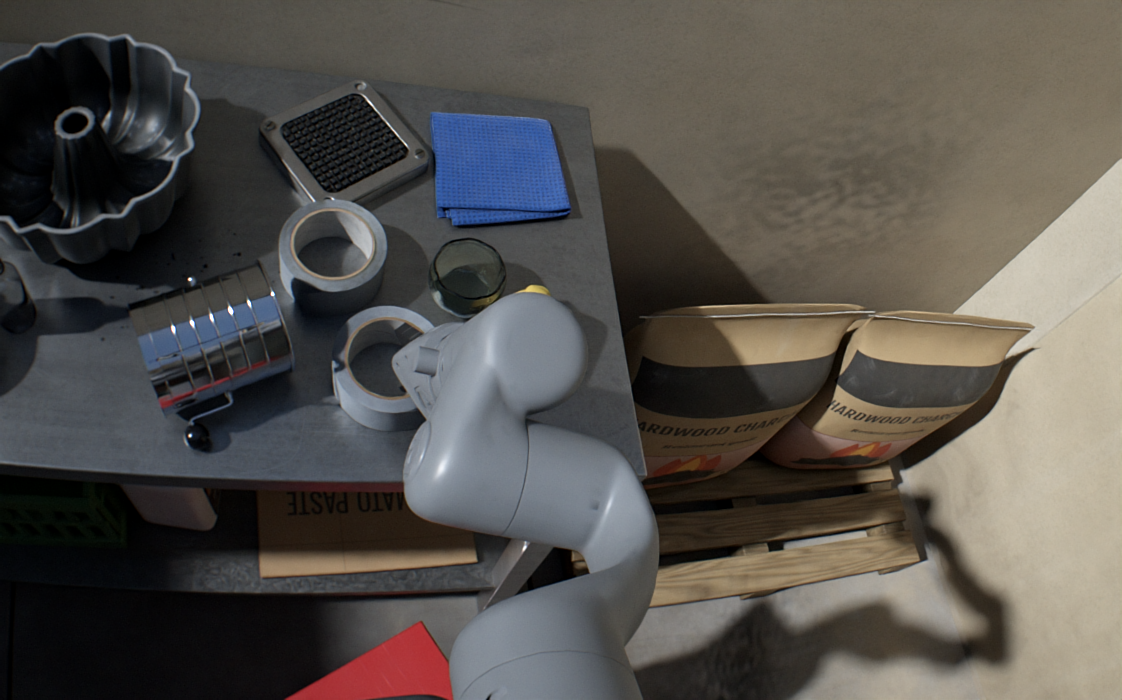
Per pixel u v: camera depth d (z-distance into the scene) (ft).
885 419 5.032
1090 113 4.550
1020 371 5.683
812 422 5.078
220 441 1.912
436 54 3.004
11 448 1.533
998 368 5.212
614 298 2.918
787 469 5.744
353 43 2.823
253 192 2.407
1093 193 5.238
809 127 4.024
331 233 2.464
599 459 1.528
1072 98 4.381
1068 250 5.395
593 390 2.650
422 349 1.695
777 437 5.321
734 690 4.816
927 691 5.420
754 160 4.129
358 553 3.594
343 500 3.714
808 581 5.255
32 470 1.561
